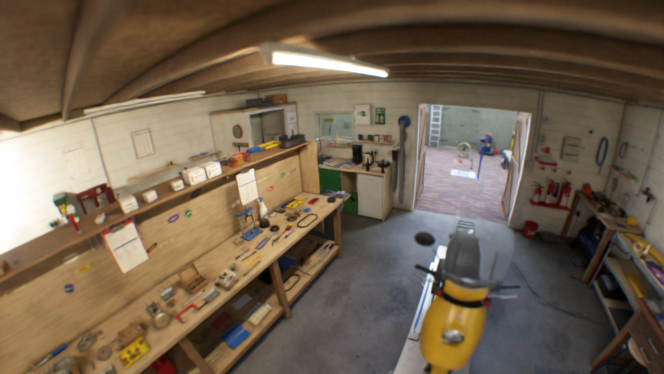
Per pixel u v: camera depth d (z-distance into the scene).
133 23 0.578
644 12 0.263
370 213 4.256
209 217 2.008
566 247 2.922
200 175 1.700
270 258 1.953
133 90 1.615
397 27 1.109
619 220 1.942
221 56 0.959
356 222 4.207
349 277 2.927
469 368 1.636
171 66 1.191
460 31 0.975
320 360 1.868
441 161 7.506
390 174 4.174
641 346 0.816
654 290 1.281
